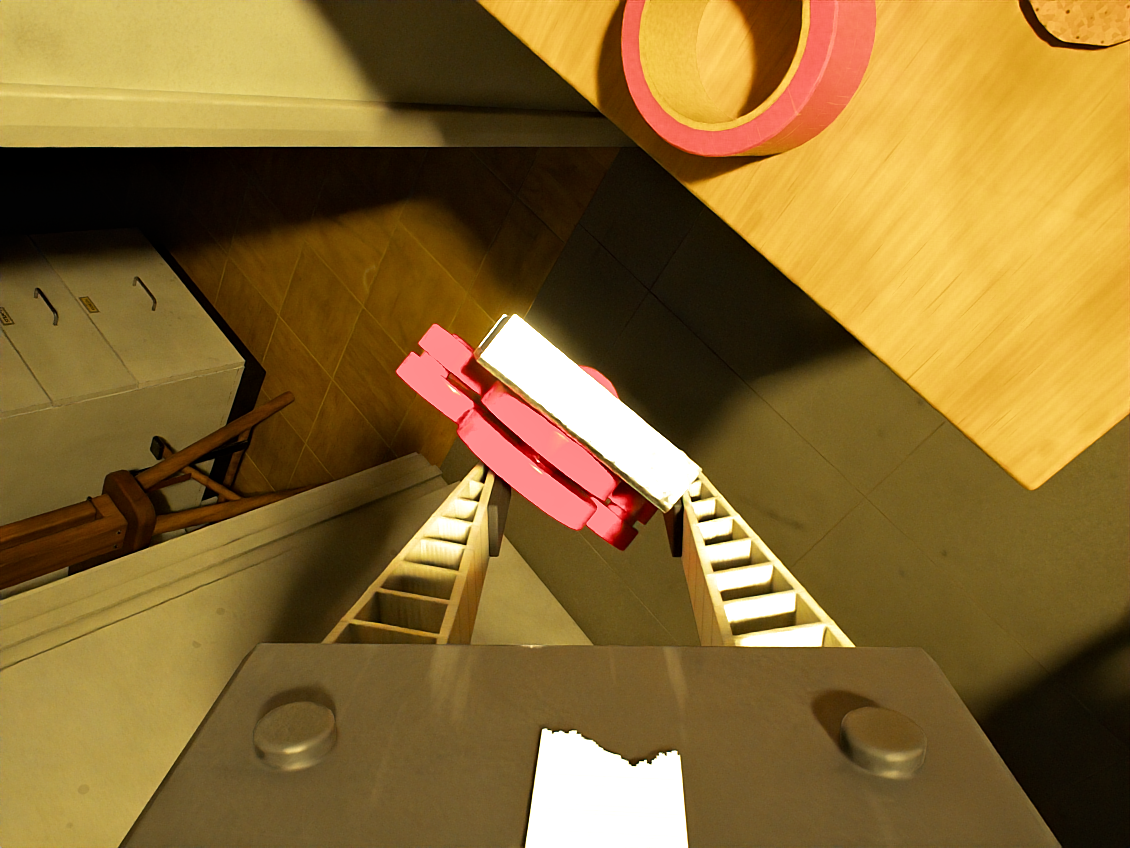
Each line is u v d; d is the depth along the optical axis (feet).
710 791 0.200
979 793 0.198
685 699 0.233
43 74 2.203
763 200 1.416
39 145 2.296
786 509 4.778
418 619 0.447
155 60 2.380
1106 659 3.960
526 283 5.512
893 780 0.203
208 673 4.513
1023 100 1.158
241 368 7.287
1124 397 1.173
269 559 5.137
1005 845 0.183
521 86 3.532
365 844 0.186
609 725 0.223
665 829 0.187
